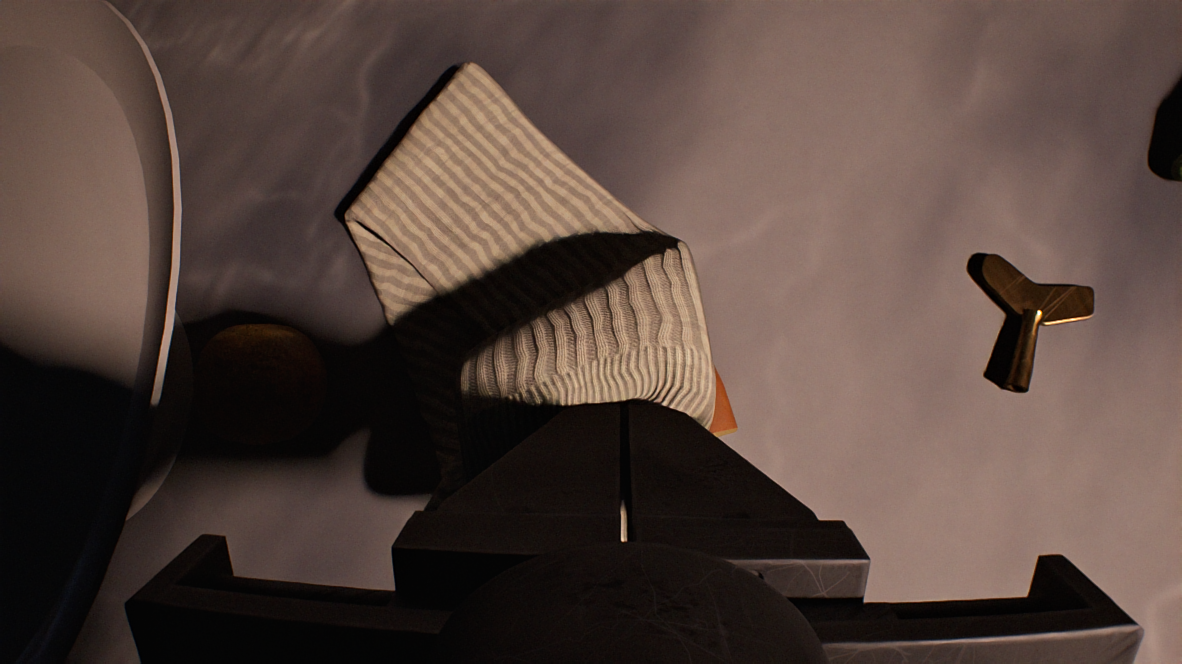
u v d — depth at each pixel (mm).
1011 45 254
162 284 161
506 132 267
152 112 177
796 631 71
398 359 260
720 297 246
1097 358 219
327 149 291
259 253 283
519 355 182
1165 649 190
